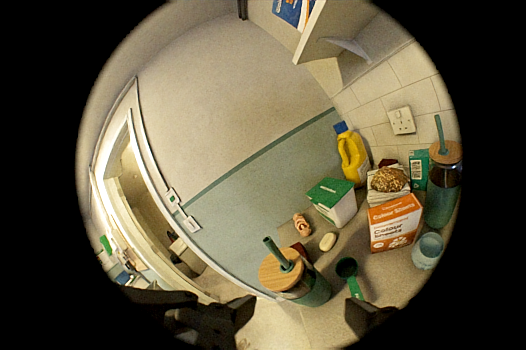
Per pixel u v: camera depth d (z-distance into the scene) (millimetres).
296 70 441
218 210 468
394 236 106
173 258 2024
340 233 269
